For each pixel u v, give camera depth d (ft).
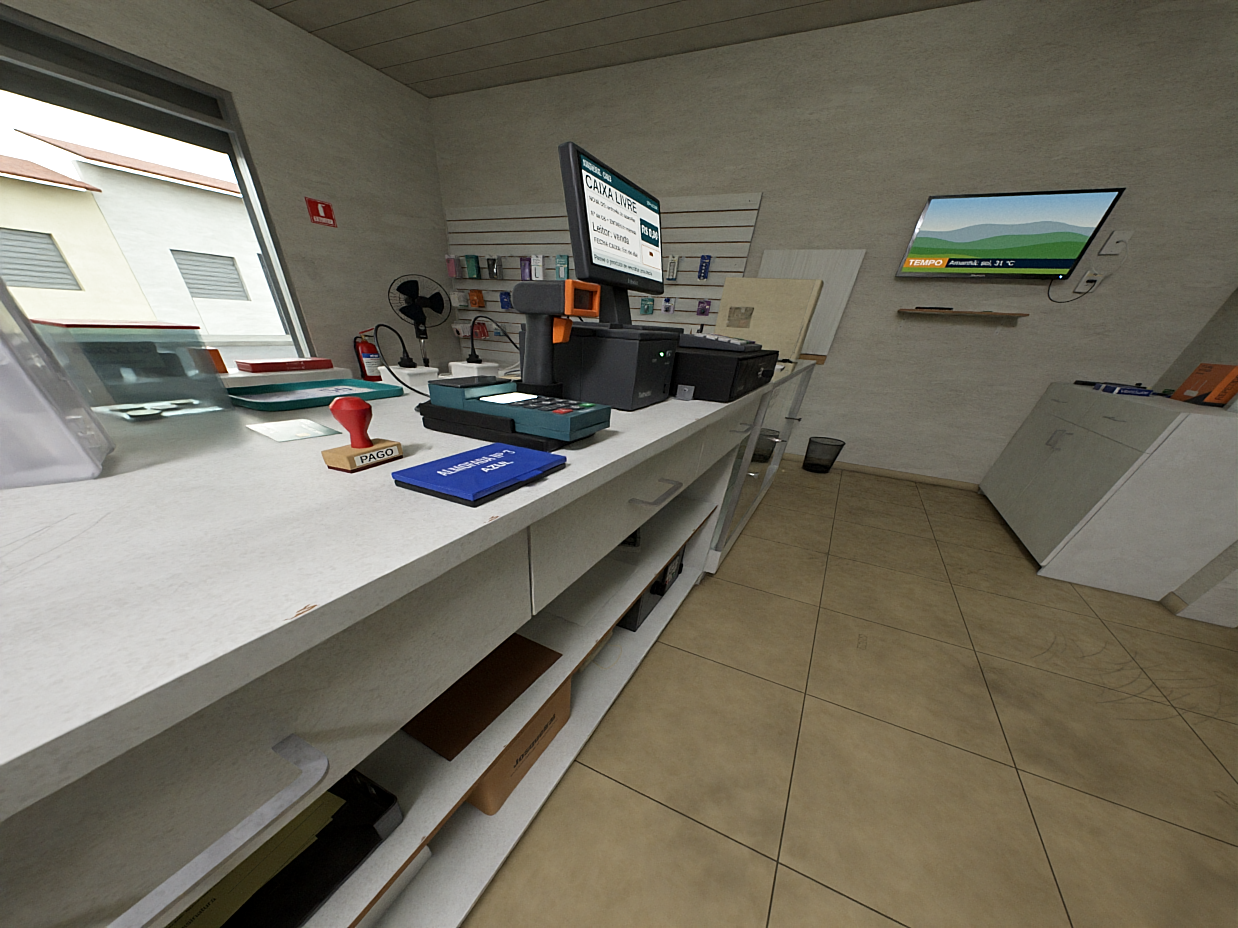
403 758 1.739
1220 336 6.175
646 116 8.172
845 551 6.160
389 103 9.064
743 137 7.725
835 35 6.649
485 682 2.112
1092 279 6.727
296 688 0.691
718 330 6.562
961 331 7.802
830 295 8.244
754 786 2.906
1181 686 4.036
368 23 7.246
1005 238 6.789
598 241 2.483
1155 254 6.402
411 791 1.622
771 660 4.029
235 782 0.657
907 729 3.406
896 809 2.821
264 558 0.703
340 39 7.735
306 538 0.771
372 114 8.871
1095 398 6.092
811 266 8.148
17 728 0.410
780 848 2.567
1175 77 5.591
